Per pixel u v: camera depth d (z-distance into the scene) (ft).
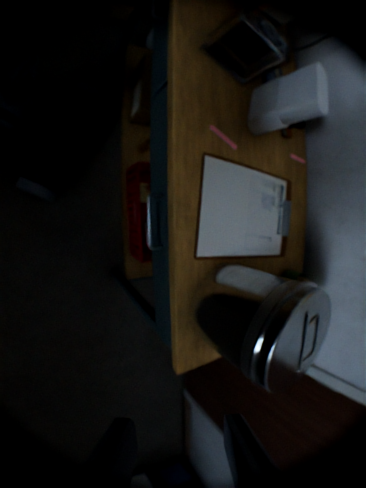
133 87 3.062
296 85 1.180
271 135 1.721
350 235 1.763
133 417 4.636
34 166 2.535
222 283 1.336
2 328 3.032
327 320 1.145
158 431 5.120
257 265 1.814
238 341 1.044
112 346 4.169
